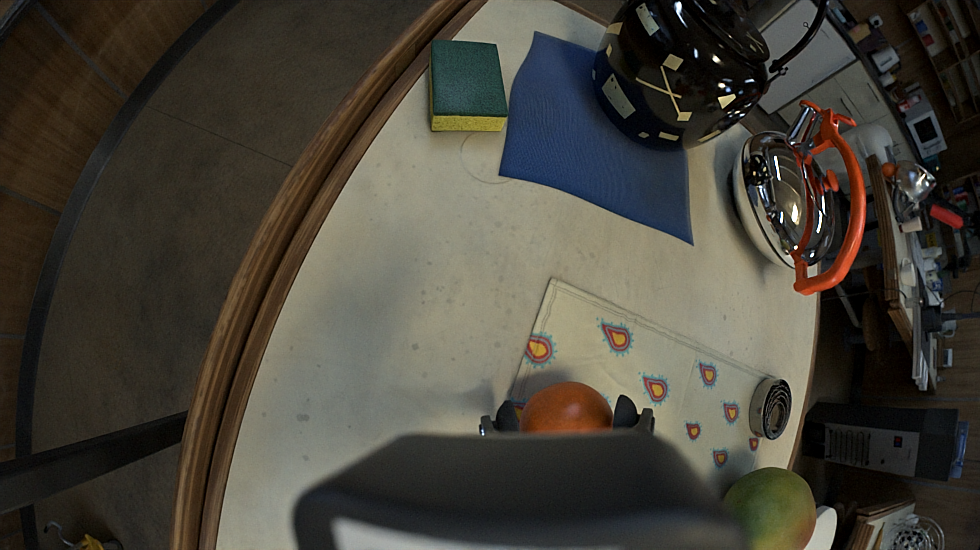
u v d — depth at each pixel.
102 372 0.604
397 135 0.274
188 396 0.723
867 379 1.496
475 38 0.315
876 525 0.459
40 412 0.410
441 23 0.305
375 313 0.245
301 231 0.240
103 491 0.490
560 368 0.273
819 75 1.206
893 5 0.653
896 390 1.215
